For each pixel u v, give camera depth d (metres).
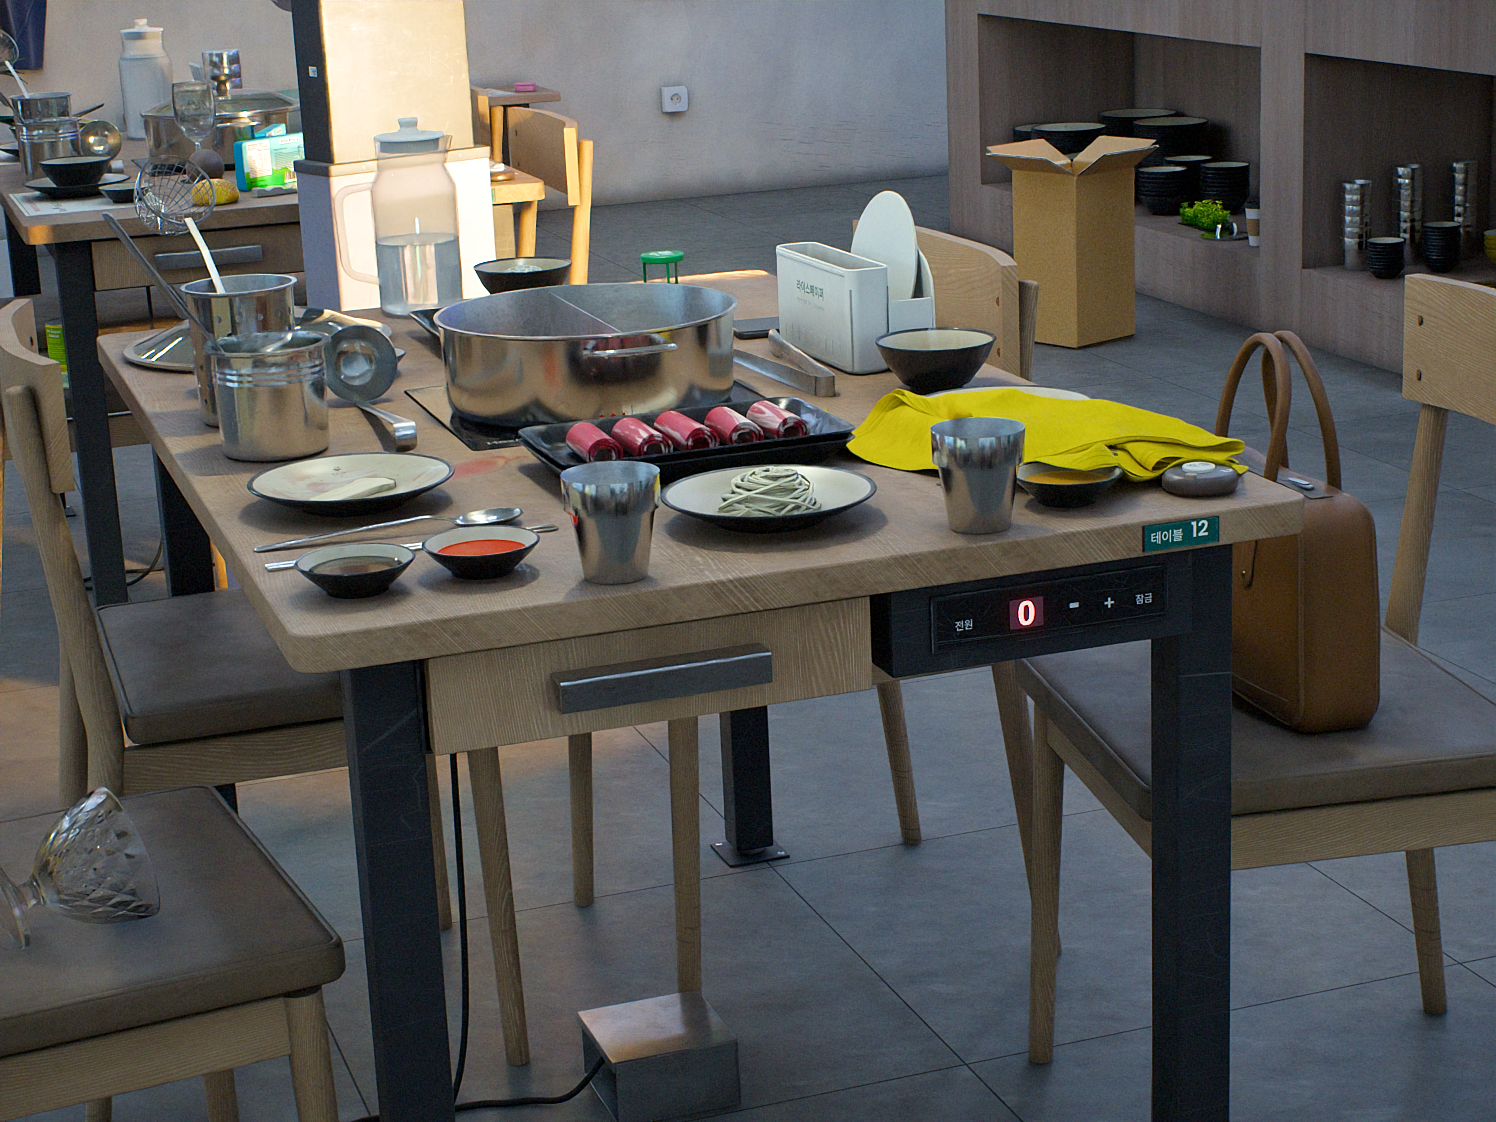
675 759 2.786
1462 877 3.181
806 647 1.970
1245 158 7.535
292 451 2.336
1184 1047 2.203
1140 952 3.013
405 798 1.919
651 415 2.321
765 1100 2.702
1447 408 2.598
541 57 9.073
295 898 2.111
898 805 3.345
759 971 3.007
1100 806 3.460
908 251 2.624
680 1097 2.673
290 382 2.319
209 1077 2.424
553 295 2.614
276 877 2.156
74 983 1.963
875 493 2.137
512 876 3.315
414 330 2.941
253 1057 2.028
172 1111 2.736
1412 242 6.277
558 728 1.918
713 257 8.036
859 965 3.011
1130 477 2.103
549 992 2.977
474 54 8.994
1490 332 2.511
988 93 7.962
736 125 9.366
